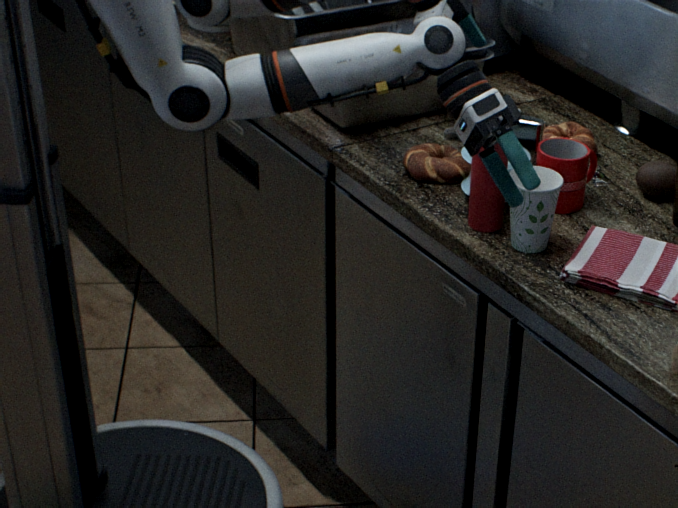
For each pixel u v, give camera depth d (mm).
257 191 2314
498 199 1778
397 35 1497
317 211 2149
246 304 2521
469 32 1891
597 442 1708
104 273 3211
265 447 2690
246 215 2386
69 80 2939
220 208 2474
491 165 1587
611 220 1875
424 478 2145
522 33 2196
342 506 2556
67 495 1991
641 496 1667
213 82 1452
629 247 1785
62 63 2941
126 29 1389
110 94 2756
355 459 2341
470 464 2027
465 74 1504
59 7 2836
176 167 2587
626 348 1584
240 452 2276
